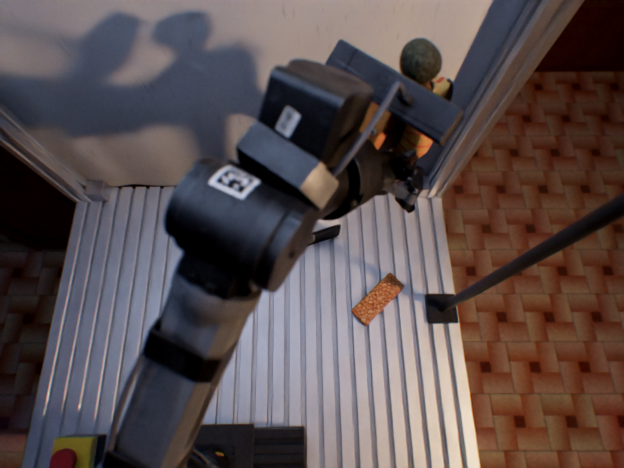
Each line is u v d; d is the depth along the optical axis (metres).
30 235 1.619
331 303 0.846
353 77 0.279
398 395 0.781
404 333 0.823
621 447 1.533
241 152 0.264
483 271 1.780
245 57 0.580
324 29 0.539
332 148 0.255
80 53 0.568
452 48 0.570
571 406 1.585
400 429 0.760
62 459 0.675
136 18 0.519
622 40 1.961
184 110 0.695
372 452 0.757
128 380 0.255
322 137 0.236
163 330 0.249
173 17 0.519
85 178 0.917
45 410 0.775
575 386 1.611
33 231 1.570
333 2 0.501
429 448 0.750
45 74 0.611
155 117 0.710
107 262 0.891
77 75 0.610
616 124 2.051
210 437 0.715
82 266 0.876
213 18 0.520
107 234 0.902
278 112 0.240
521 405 1.586
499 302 1.731
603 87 2.134
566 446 1.535
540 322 1.700
